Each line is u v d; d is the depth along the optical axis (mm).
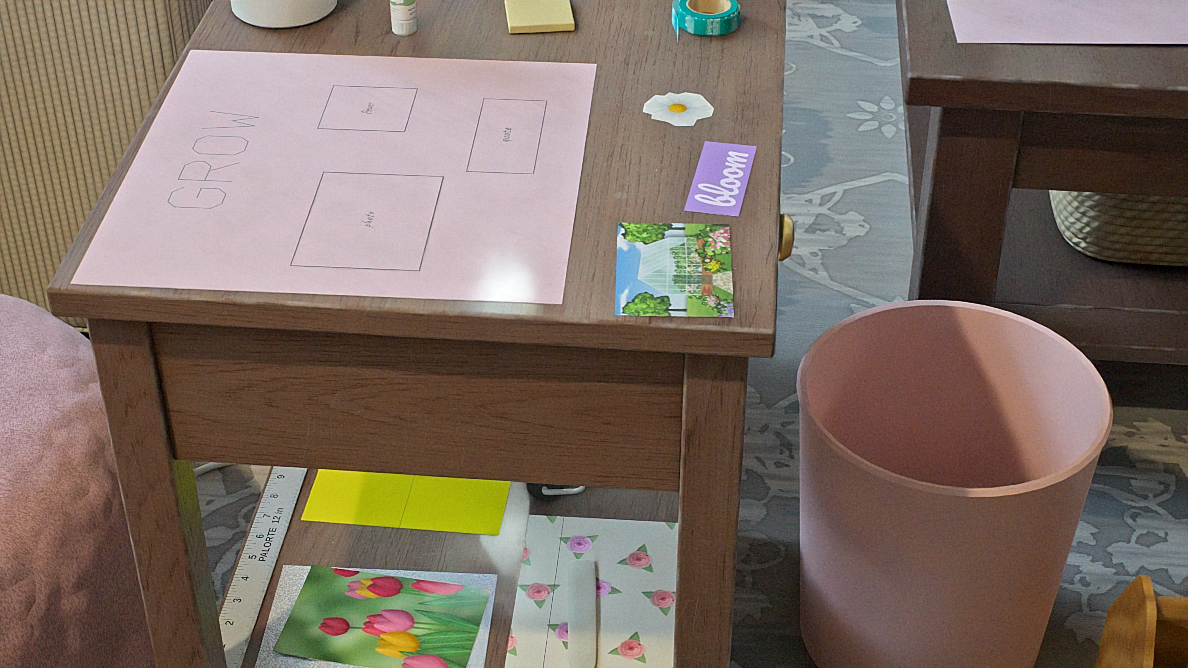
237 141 1287
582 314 1126
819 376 1588
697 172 1255
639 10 1447
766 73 1367
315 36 1412
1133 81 1600
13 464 1342
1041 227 1983
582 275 1159
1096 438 1472
